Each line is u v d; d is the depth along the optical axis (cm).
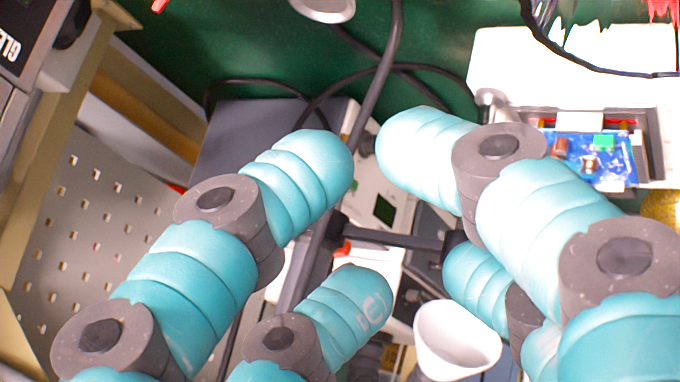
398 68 63.4
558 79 50.3
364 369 87.0
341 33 62.9
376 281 14.9
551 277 8.9
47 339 70.0
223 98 85.7
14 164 64.7
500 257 10.3
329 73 72.3
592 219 9.1
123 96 80.1
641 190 78.6
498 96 52.9
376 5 58.6
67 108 67.4
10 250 61.0
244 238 11.6
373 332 14.8
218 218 11.5
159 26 72.4
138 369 8.9
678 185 60.2
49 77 58.6
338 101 74.3
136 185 82.8
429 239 49.4
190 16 68.7
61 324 71.9
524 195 10.1
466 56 62.3
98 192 77.5
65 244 73.1
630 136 51.7
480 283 14.0
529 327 12.5
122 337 9.3
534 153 10.9
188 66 79.8
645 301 7.5
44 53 35.1
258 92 81.3
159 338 9.5
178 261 10.7
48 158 65.3
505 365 455.6
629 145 52.3
